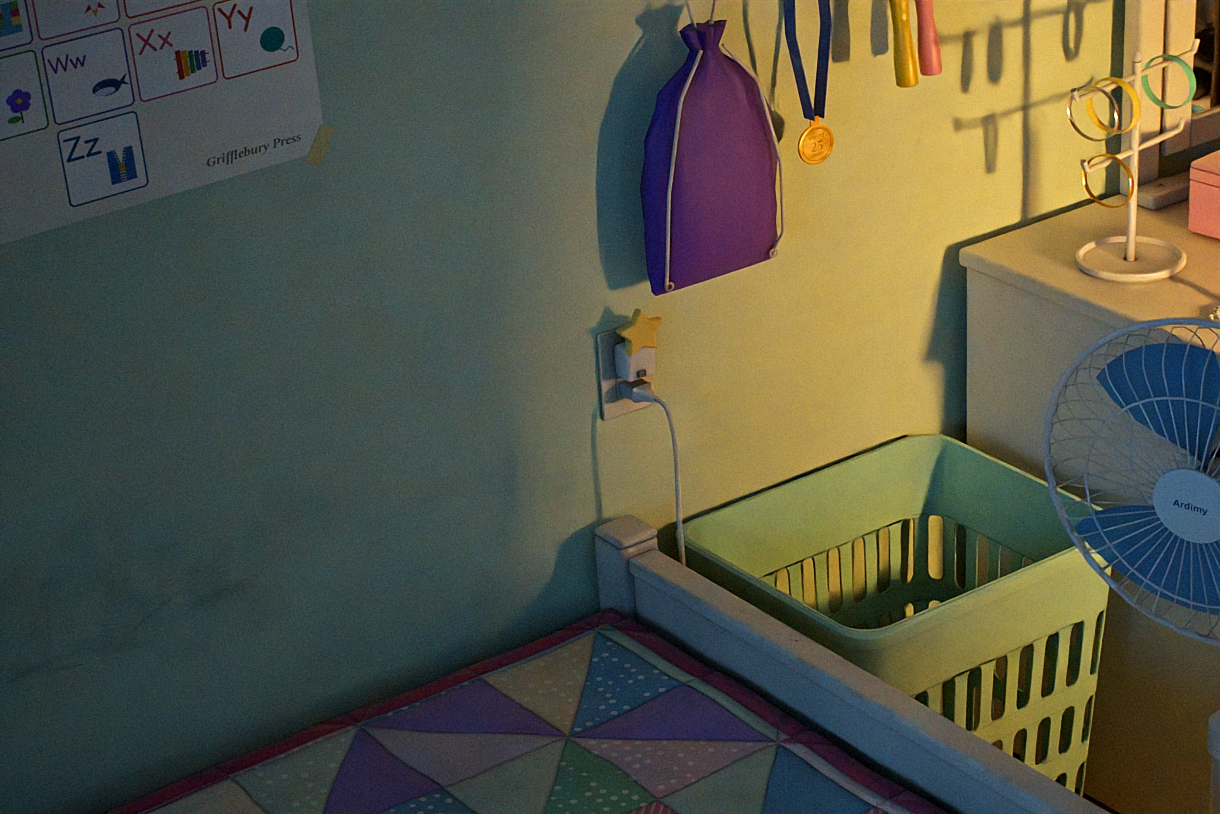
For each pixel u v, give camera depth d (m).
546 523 3.042
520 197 2.855
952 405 3.363
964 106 3.187
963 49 3.153
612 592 3.073
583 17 2.817
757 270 3.090
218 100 2.600
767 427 3.190
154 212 2.604
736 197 2.929
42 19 2.463
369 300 2.789
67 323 2.593
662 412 3.084
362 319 2.793
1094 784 3.392
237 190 2.650
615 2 2.835
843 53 3.046
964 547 3.474
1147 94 3.129
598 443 3.044
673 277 2.939
